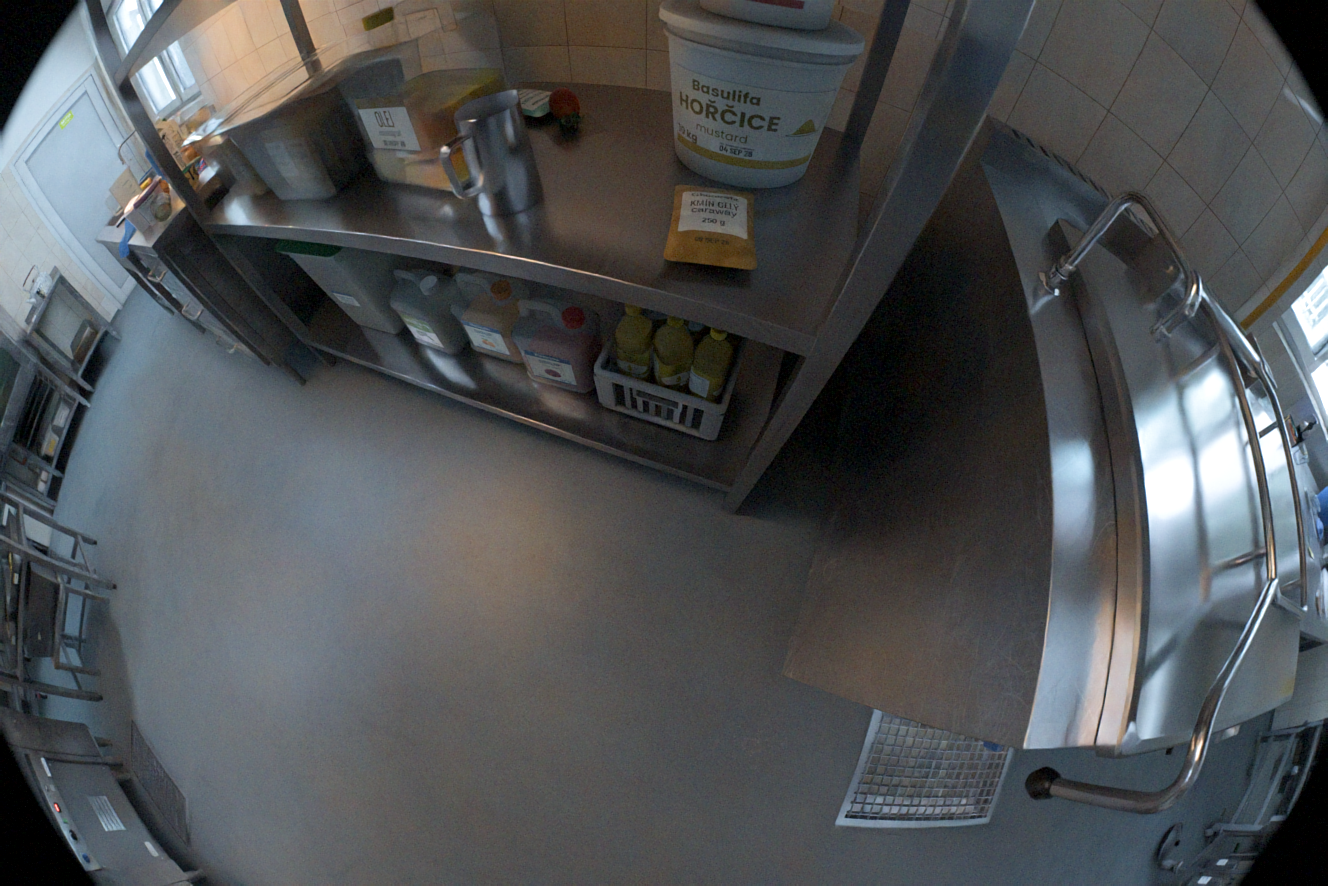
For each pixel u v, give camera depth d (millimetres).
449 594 1049
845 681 584
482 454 1222
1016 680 259
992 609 335
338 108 499
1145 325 371
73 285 970
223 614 923
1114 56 314
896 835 772
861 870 728
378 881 628
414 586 1050
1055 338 382
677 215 515
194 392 1281
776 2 333
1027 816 725
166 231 549
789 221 554
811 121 477
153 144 355
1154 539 243
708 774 882
